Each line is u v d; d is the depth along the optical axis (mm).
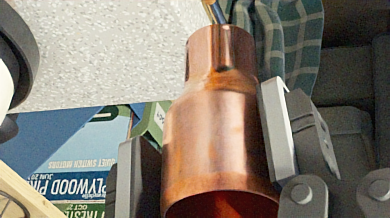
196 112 183
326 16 1746
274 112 169
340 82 1563
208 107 183
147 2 420
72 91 527
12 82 465
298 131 167
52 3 433
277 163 158
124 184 182
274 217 190
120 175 185
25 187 771
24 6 440
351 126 1446
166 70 483
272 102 172
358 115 1468
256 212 198
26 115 1108
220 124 178
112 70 493
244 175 169
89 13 437
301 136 165
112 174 194
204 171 170
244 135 177
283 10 1718
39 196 797
